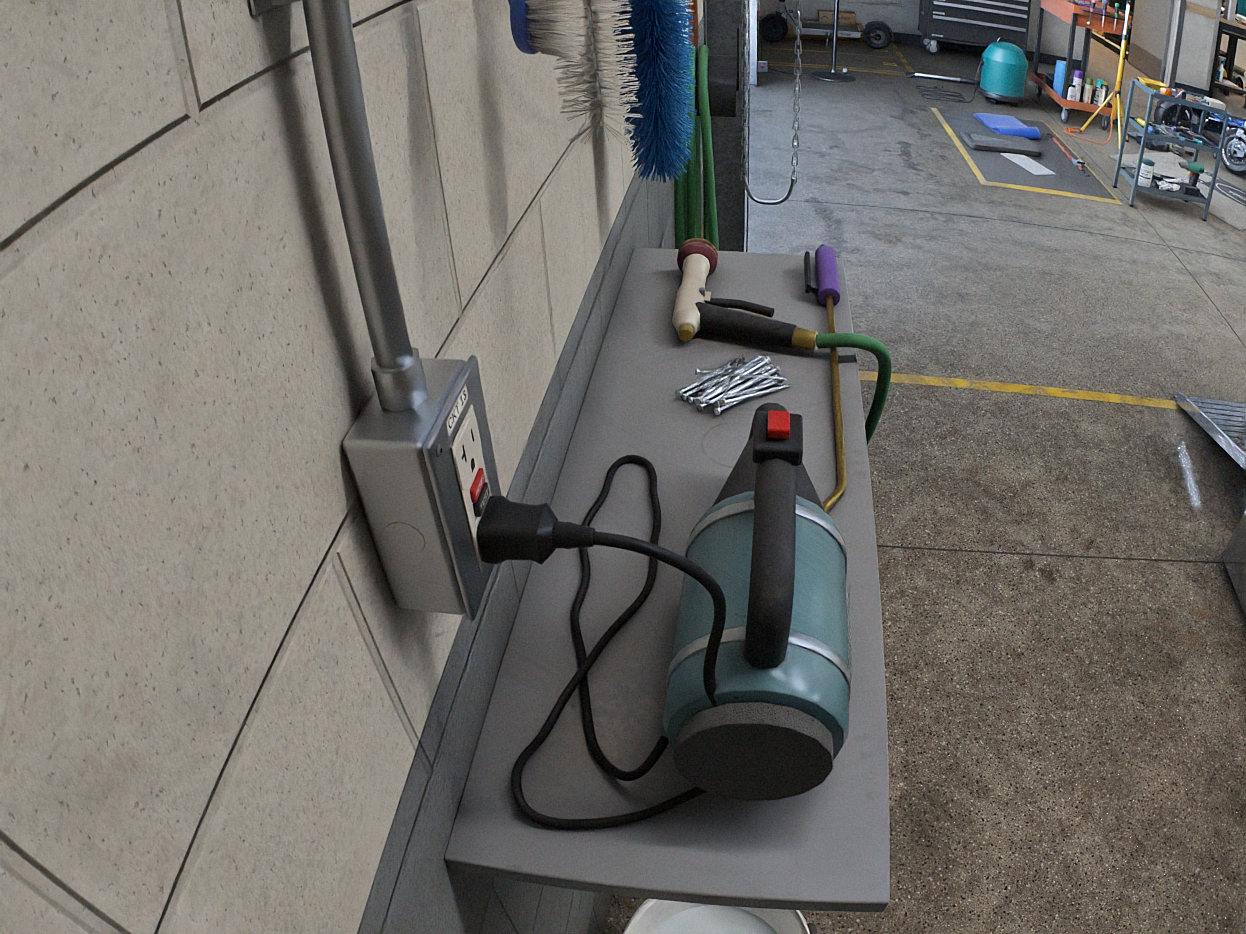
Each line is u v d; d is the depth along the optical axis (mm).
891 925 1305
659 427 865
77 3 165
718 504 611
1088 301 2938
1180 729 1527
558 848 527
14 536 176
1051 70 6206
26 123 160
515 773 560
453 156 474
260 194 282
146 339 228
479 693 597
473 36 477
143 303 224
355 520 391
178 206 234
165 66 211
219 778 274
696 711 492
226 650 282
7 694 170
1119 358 2630
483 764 579
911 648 1781
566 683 632
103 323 207
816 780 501
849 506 764
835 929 1312
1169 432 2309
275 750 317
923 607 1866
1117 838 1363
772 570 456
